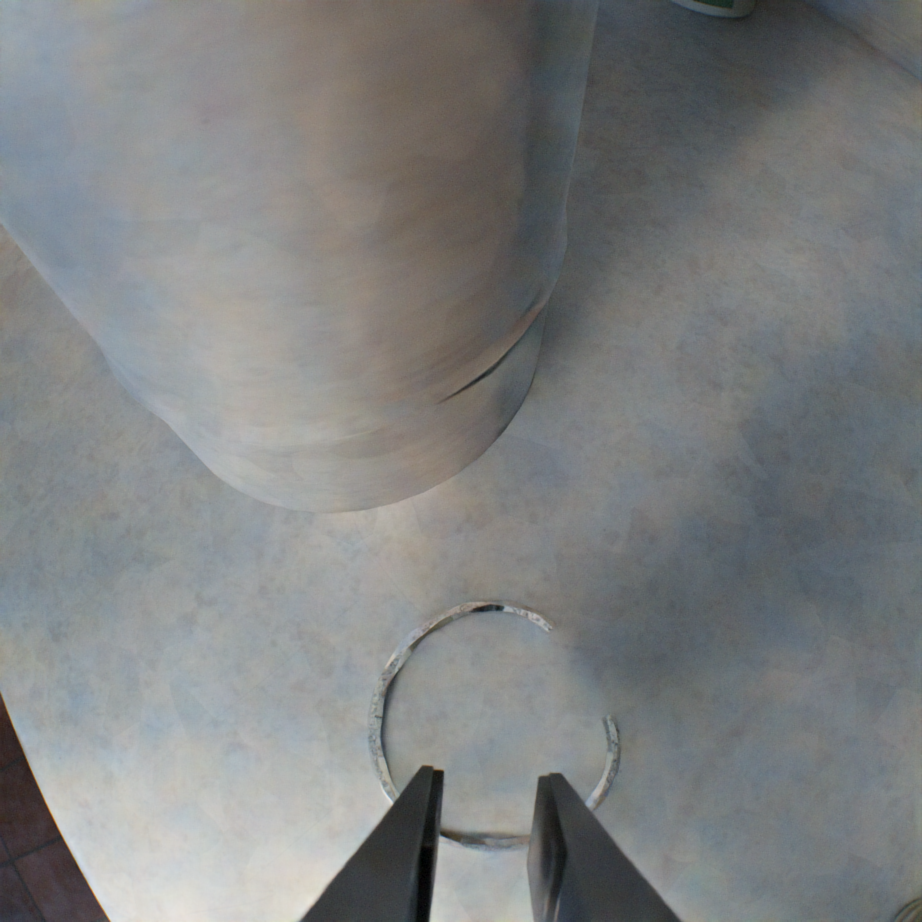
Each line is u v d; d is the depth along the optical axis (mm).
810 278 232
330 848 158
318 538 197
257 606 188
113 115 69
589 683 176
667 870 151
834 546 188
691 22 319
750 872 147
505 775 166
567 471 203
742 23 322
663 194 252
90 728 171
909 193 257
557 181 131
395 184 96
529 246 138
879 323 223
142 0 55
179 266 98
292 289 108
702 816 157
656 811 159
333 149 85
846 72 303
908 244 242
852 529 190
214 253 96
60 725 171
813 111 282
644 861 152
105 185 80
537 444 207
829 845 148
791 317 225
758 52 306
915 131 281
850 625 176
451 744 170
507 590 188
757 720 167
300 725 173
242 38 64
